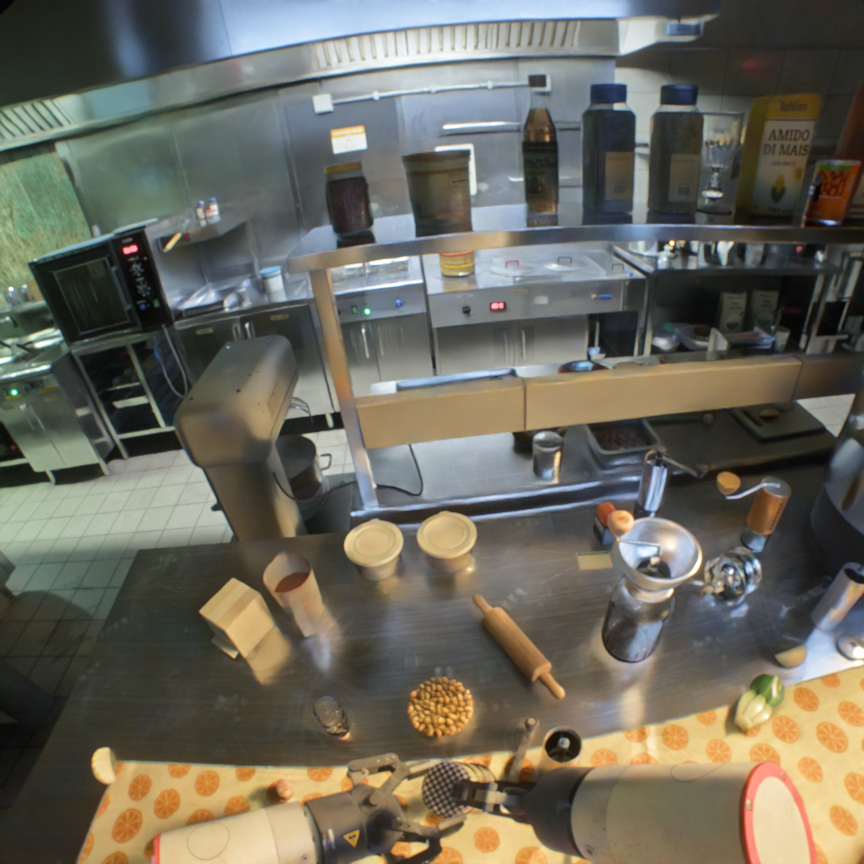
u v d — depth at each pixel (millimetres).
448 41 2129
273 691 723
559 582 857
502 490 1032
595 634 759
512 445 1260
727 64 2349
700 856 213
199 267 2822
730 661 674
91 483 2806
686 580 819
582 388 890
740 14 2201
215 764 619
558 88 2440
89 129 2250
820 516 798
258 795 581
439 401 886
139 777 598
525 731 636
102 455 2768
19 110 2063
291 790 571
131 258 2205
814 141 2615
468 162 732
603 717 640
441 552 866
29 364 2420
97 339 2443
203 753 633
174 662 771
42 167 2406
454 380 1569
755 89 2430
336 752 636
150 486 2712
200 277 2836
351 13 1437
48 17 1343
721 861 203
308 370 2721
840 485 715
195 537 2315
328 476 1771
